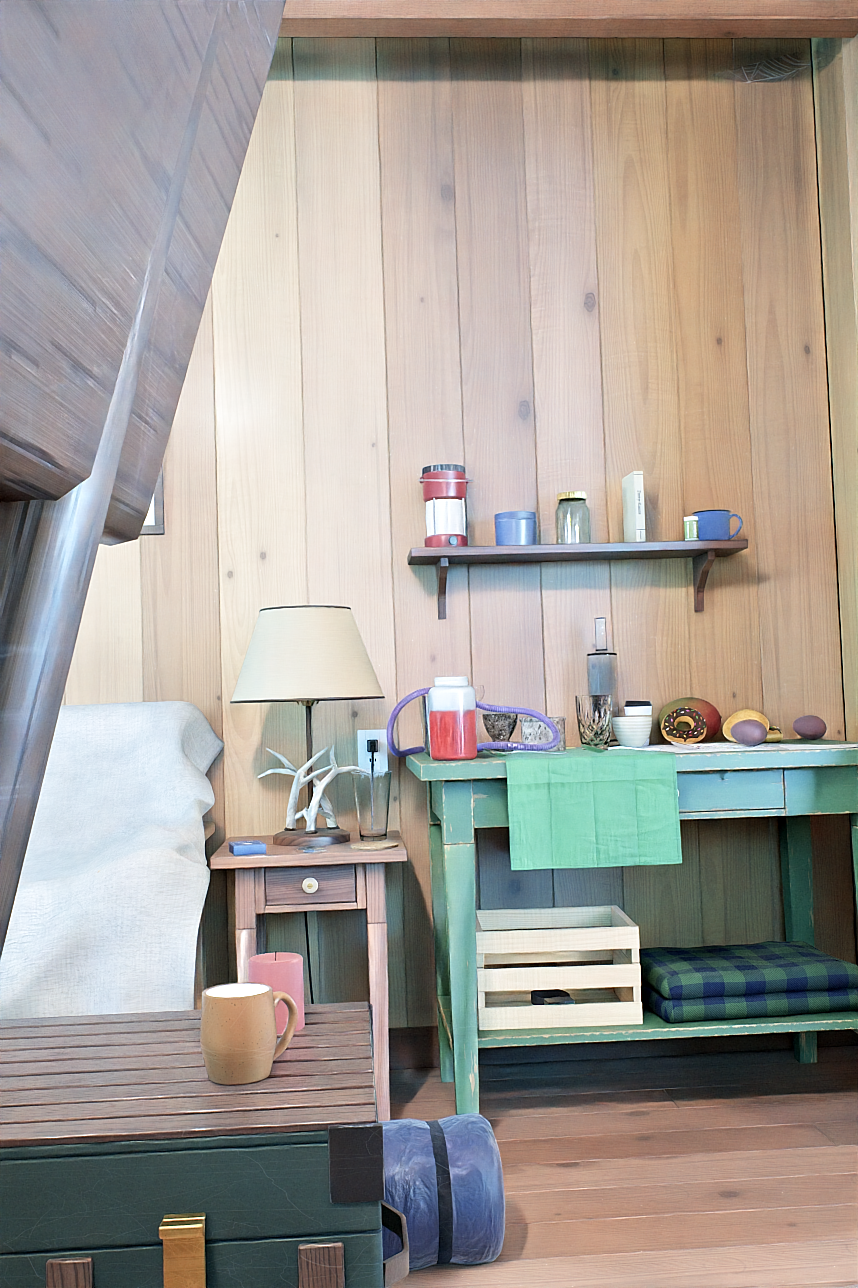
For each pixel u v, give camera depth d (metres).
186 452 3.084
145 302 0.157
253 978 1.592
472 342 3.144
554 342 3.157
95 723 2.920
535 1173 2.343
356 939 3.046
